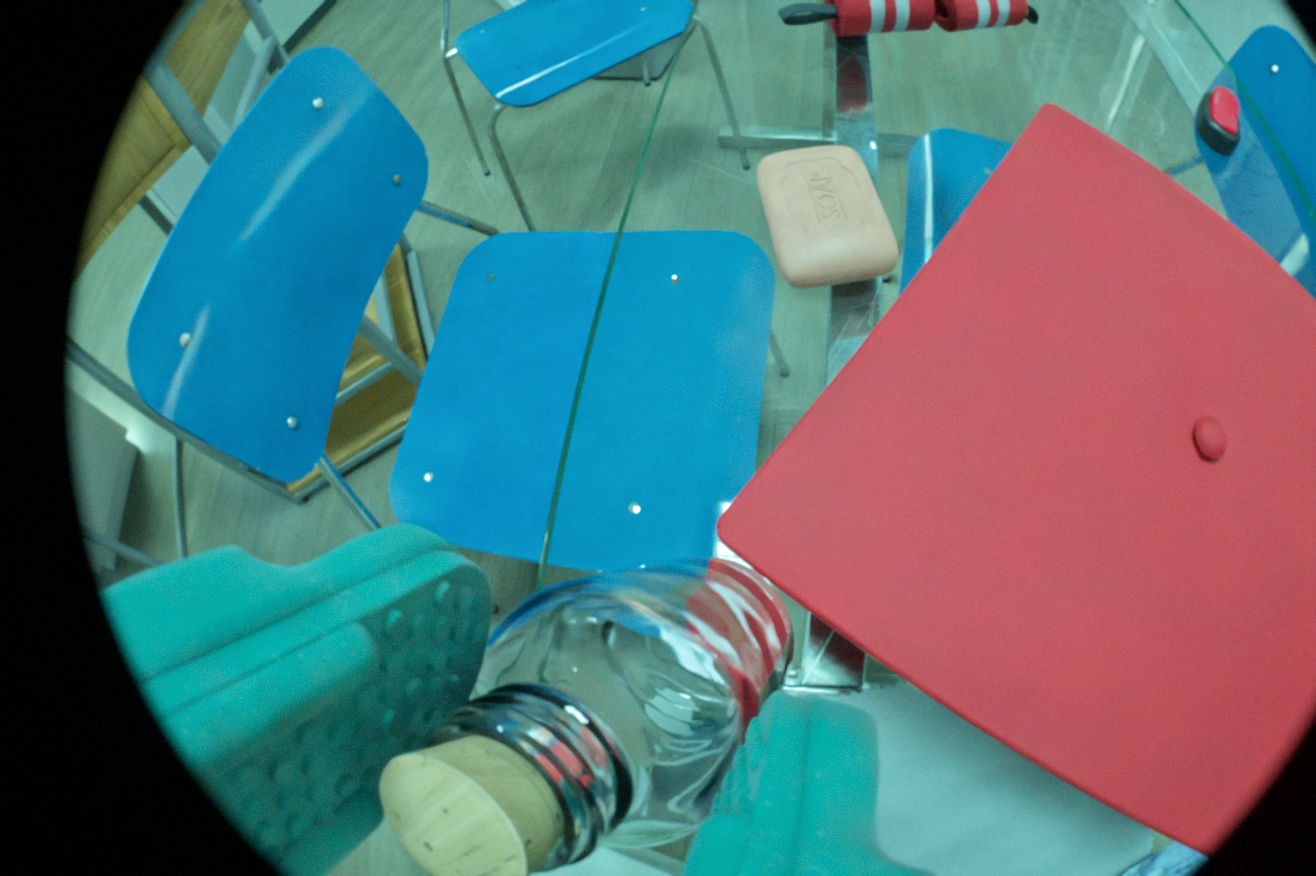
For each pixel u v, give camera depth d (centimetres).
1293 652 12.1
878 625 15.1
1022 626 14.5
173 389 32.0
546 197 138.8
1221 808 10.3
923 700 23.0
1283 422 15.8
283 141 42.6
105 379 52.9
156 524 108.8
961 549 15.7
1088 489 16.0
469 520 58.3
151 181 41.9
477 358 67.5
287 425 44.7
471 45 100.2
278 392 44.0
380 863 73.1
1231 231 19.8
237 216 39.0
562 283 70.7
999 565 15.4
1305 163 37.3
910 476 16.8
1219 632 13.2
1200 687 12.6
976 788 20.8
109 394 134.4
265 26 67.2
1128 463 16.2
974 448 16.9
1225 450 15.4
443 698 5.6
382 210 56.8
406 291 122.7
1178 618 13.8
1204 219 20.2
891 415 17.6
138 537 107.2
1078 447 16.6
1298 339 17.2
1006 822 19.7
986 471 16.6
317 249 48.8
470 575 5.7
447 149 153.3
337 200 50.4
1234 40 107.2
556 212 136.1
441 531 57.6
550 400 64.7
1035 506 16.0
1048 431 16.9
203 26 46.1
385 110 53.5
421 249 136.4
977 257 19.8
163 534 107.3
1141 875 15.4
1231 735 11.5
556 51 94.9
